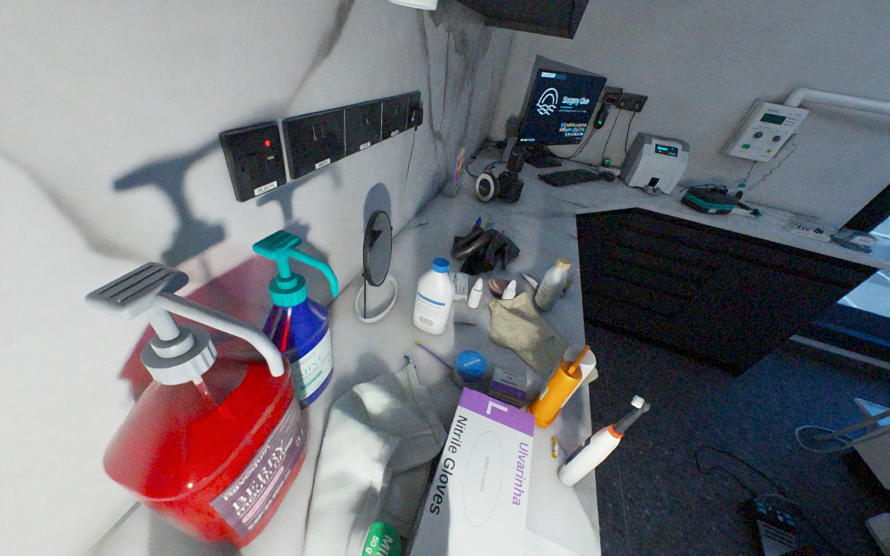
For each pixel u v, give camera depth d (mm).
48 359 270
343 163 601
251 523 358
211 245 385
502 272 936
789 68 1550
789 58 1533
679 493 1402
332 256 675
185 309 208
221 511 301
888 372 2143
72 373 290
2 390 248
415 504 441
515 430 480
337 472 447
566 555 420
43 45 213
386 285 803
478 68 1347
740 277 1672
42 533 308
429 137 1028
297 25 402
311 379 498
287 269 393
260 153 400
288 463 400
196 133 326
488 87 1678
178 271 228
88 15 228
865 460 1546
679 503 1369
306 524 410
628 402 1751
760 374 2069
